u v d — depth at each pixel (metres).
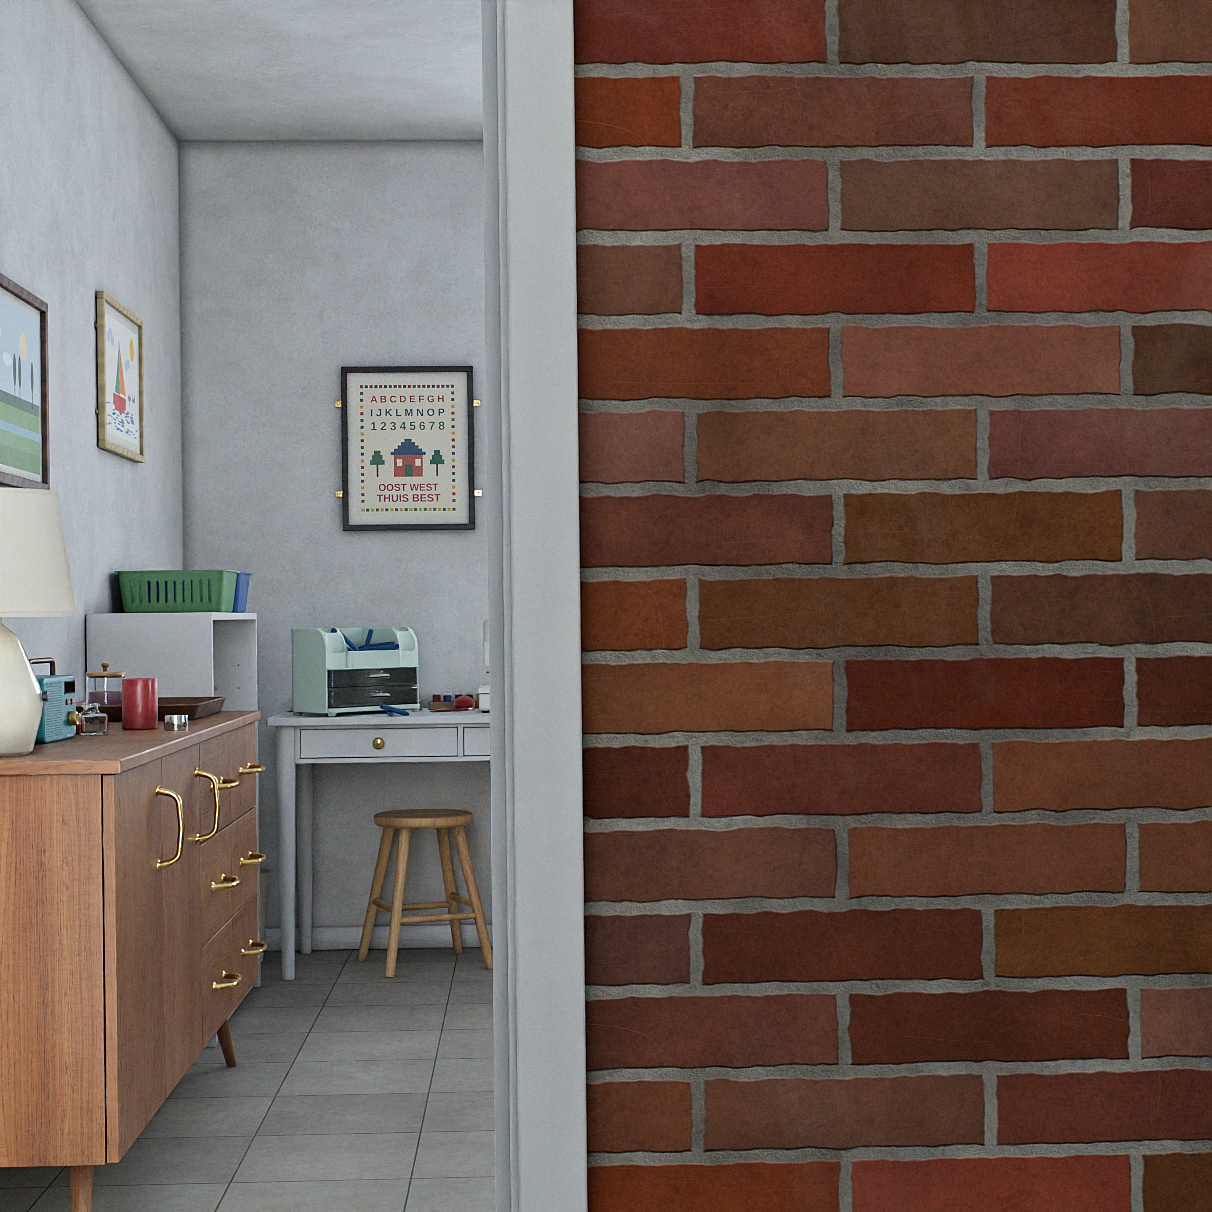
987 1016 1.497
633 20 1.487
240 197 6.204
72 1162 3.044
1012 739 1.498
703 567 1.488
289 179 6.210
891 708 1.494
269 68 5.385
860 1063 1.493
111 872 3.048
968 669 1.497
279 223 6.209
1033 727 1.499
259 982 5.592
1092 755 1.500
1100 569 1.501
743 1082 1.490
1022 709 1.498
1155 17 1.503
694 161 1.488
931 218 1.496
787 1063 1.491
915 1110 1.495
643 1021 1.487
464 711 5.939
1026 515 1.498
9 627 4.104
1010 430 1.498
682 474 1.488
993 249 1.498
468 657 6.232
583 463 1.485
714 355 1.489
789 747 1.491
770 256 1.490
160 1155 3.842
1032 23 1.499
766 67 1.491
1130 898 1.502
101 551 5.000
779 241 1.490
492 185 1.526
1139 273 1.502
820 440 1.492
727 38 1.490
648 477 1.486
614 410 1.485
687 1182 1.488
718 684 1.489
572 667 1.471
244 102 5.735
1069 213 1.500
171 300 6.035
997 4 1.498
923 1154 1.495
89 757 3.091
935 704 1.496
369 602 6.220
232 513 6.203
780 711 1.491
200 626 4.809
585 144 1.485
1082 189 1.500
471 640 6.233
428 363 6.228
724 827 1.489
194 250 6.199
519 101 1.472
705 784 1.489
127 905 3.136
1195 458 1.504
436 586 6.228
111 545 5.121
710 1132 1.489
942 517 1.496
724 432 1.489
